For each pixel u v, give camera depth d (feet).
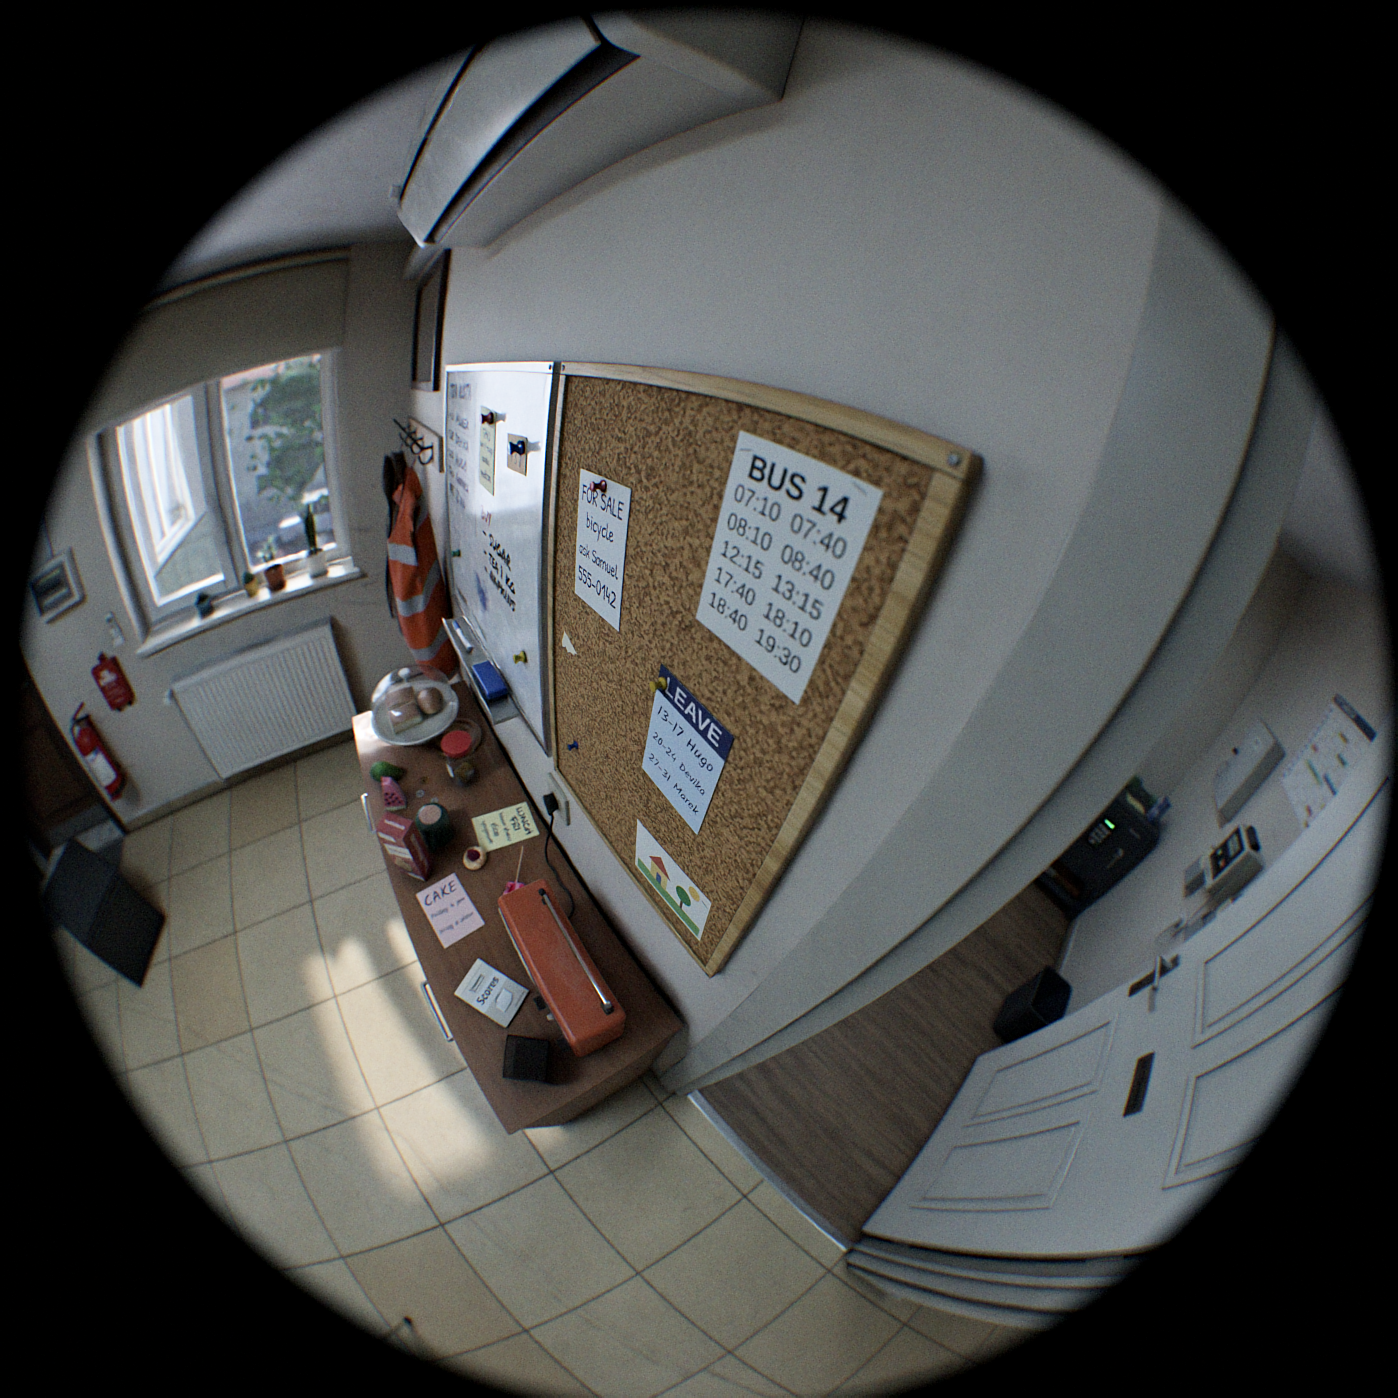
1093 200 0.210
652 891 2.062
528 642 2.380
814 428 0.750
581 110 0.471
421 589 3.760
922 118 0.287
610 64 0.292
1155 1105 1.354
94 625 2.197
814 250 0.610
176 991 2.523
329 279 2.576
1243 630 3.834
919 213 0.432
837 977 1.207
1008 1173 2.110
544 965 2.151
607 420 1.227
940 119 0.269
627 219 0.899
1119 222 0.206
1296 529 2.000
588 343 1.255
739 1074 4.378
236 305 1.877
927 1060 4.632
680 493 1.092
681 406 0.983
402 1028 3.820
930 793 0.821
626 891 2.528
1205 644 0.396
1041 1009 4.851
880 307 0.588
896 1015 5.147
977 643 0.705
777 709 1.073
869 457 0.693
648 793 1.746
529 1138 3.335
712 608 1.138
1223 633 0.367
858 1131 3.882
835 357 0.701
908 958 1.045
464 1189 2.645
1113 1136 1.487
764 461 0.865
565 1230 2.593
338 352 3.365
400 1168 2.554
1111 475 0.411
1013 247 0.363
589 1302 1.935
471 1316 1.401
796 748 1.062
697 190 0.699
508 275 1.557
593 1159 3.320
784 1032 1.687
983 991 5.471
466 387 2.260
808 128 0.432
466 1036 2.112
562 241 1.159
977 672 0.720
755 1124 3.910
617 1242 2.597
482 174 0.796
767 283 0.721
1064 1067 2.775
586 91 0.385
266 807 5.214
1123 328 0.311
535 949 2.207
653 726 1.544
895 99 0.282
